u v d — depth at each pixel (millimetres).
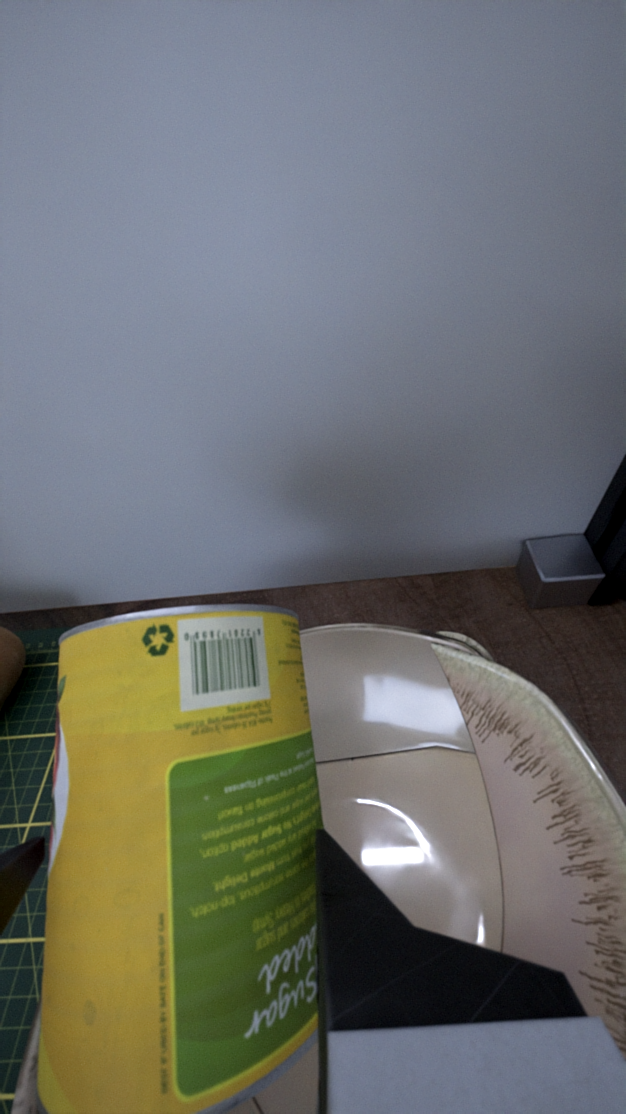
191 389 206
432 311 183
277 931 101
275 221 157
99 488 253
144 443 229
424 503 273
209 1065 87
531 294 180
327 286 174
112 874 97
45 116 134
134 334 186
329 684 250
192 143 140
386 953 72
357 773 246
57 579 320
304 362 198
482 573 329
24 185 146
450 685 232
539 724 206
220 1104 85
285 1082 175
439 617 310
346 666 248
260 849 105
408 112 136
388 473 253
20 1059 192
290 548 303
